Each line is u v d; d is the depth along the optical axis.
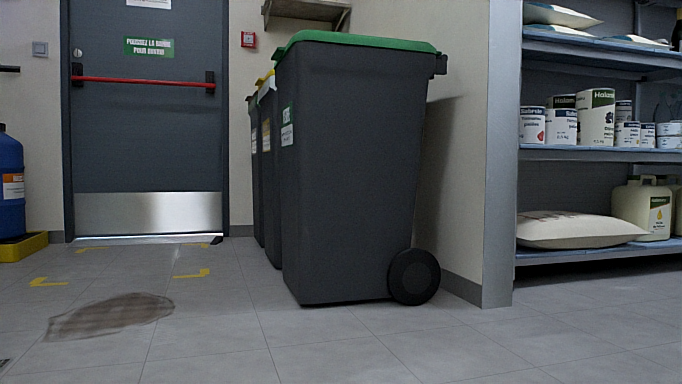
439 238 1.756
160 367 1.025
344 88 1.399
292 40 1.368
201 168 2.880
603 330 1.280
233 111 2.872
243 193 2.924
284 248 1.696
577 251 1.780
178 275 1.889
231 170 2.891
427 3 1.827
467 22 1.551
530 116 1.711
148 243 2.640
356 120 1.423
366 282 1.495
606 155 1.858
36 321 1.306
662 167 2.449
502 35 1.431
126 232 2.762
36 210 2.559
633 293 1.662
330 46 1.361
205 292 1.642
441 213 1.740
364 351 1.132
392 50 1.425
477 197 1.507
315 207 1.412
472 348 1.153
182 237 2.824
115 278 1.822
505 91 1.447
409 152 1.492
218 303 1.513
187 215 2.869
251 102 2.587
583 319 1.375
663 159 1.965
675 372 1.009
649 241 2.003
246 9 2.858
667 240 2.065
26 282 1.735
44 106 2.540
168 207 2.830
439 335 1.243
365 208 1.465
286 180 1.609
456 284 1.624
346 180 1.434
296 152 1.419
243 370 1.018
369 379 0.981
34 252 2.303
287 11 2.819
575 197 2.265
